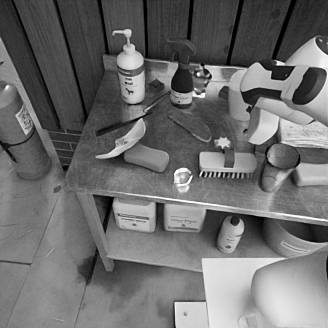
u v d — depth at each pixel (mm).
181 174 1046
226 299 938
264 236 1570
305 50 715
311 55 702
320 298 531
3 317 1607
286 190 1013
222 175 1036
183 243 1576
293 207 980
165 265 1519
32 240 1822
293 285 569
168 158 1042
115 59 1290
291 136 1081
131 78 1130
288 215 966
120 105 1226
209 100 1243
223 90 1238
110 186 1019
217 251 1554
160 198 997
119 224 1565
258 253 1551
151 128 1160
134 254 1544
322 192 1010
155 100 1243
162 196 999
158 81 1267
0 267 1741
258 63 697
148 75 1326
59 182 2039
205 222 1640
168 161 1057
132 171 1052
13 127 1699
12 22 1263
